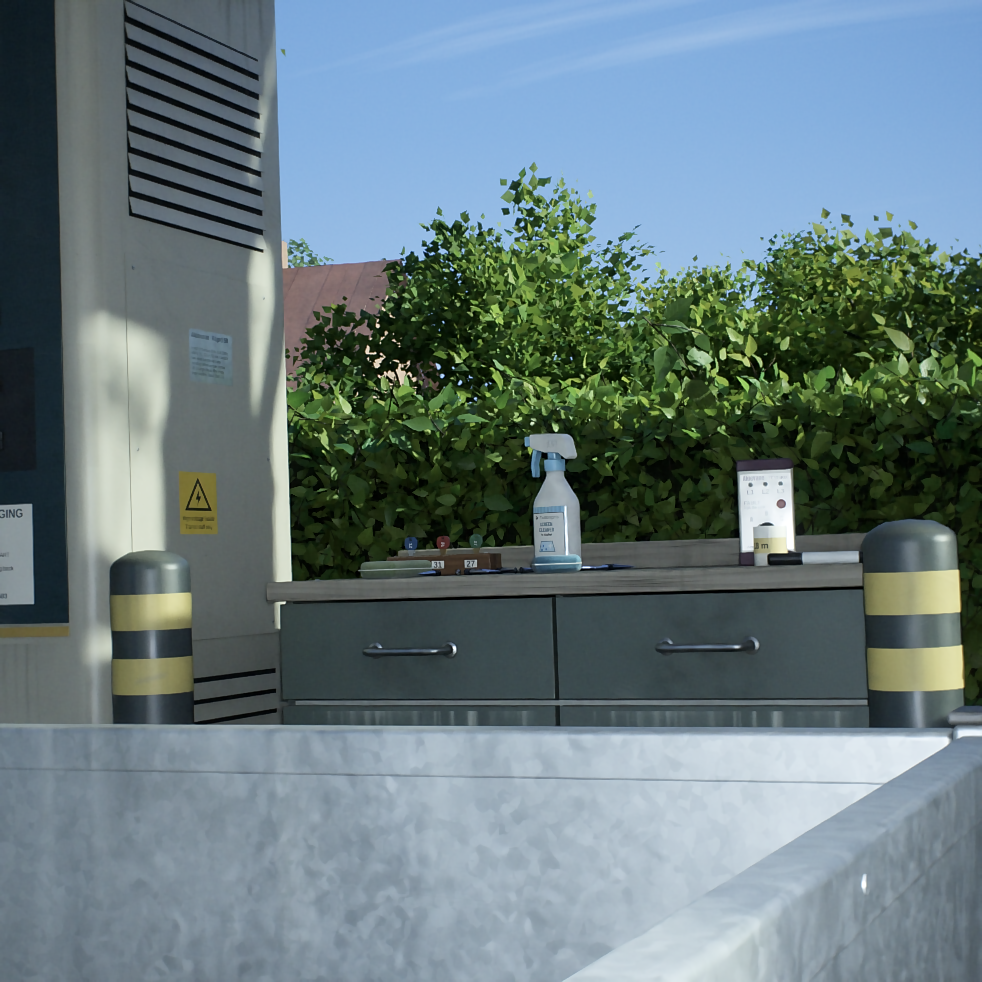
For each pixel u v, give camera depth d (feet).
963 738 2.924
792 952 1.627
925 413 12.057
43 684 8.899
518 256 50.449
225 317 9.943
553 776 3.323
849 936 1.834
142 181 9.266
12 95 9.041
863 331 47.023
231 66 10.128
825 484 12.296
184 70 9.678
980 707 3.052
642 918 3.250
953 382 12.330
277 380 10.442
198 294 9.703
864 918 1.901
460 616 8.637
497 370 13.334
